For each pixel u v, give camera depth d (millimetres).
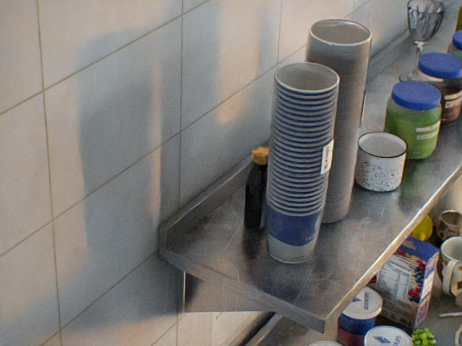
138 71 1384
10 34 1133
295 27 1768
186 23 1450
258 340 2046
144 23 1357
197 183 1647
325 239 1633
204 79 1551
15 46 1147
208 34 1515
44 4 1166
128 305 1585
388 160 1721
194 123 1570
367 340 2006
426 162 1854
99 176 1389
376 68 2139
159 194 1551
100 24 1273
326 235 1643
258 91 1727
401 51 2240
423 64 1926
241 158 1759
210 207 1678
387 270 2167
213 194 1671
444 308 2265
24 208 1265
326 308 1484
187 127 1555
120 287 1544
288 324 2163
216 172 1693
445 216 2490
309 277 1546
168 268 1660
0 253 1254
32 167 1251
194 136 1585
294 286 1526
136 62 1372
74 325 1464
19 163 1226
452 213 2486
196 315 1817
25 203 1264
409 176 1810
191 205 1632
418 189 1774
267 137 1823
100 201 1412
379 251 1611
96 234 1432
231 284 1542
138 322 1633
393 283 2172
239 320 2000
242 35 1609
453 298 2297
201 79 1543
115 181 1429
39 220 1302
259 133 1788
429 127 1816
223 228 1648
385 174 1736
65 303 1423
